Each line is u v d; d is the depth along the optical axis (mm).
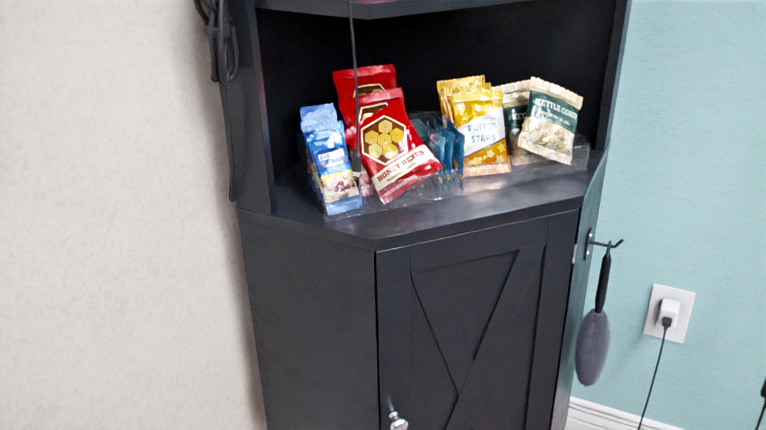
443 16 1170
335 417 1108
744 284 1217
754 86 1066
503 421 1180
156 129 867
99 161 794
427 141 1007
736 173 1136
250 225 988
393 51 1239
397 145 967
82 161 772
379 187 972
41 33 694
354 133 988
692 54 1081
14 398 754
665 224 1226
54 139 733
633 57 1119
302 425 1154
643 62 1117
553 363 1143
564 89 1051
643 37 1099
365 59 1240
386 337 993
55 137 734
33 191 723
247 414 1212
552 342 1118
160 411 989
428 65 1223
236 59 847
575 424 1505
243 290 1121
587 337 1208
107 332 861
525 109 1066
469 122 1028
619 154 1203
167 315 960
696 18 1056
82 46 742
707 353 1309
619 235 1273
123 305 877
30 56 688
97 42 759
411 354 1034
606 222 1272
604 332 1197
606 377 1432
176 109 893
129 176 841
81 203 783
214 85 952
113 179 819
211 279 1035
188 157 933
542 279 1045
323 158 952
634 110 1157
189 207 955
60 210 759
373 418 1070
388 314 974
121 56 793
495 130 1033
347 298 974
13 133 688
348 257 938
